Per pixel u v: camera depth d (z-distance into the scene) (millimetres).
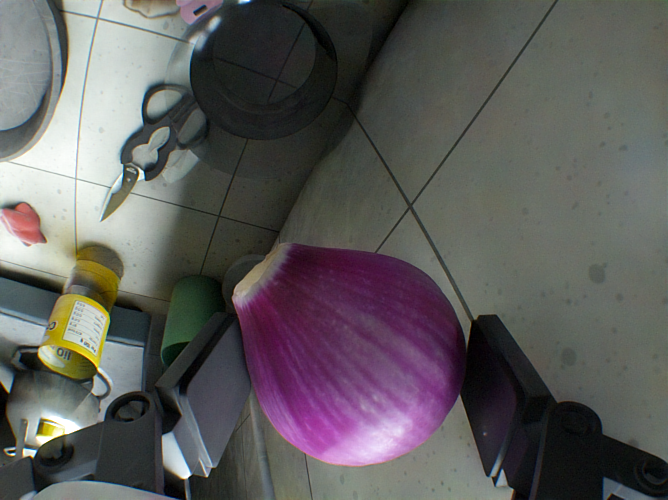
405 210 220
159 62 280
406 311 82
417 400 76
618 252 96
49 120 243
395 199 234
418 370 77
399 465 167
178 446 64
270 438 337
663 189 82
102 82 276
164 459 62
